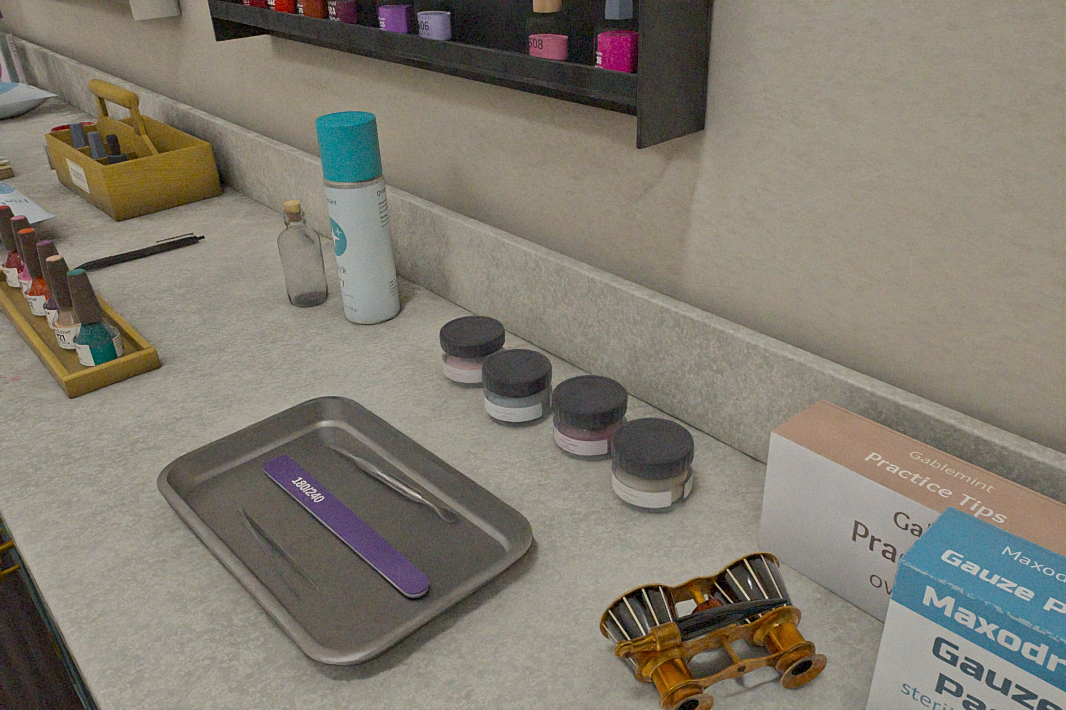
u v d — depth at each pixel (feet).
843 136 1.617
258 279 2.952
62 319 2.451
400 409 2.196
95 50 5.001
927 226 1.553
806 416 1.608
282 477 1.919
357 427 2.091
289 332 2.595
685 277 2.052
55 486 1.964
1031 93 1.350
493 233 2.441
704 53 1.762
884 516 1.441
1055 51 1.305
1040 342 1.472
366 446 2.047
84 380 2.304
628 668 1.459
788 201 1.759
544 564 1.685
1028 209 1.412
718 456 1.973
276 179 3.439
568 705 1.398
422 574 1.636
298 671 1.478
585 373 2.320
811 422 1.590
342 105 3.021
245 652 1.519
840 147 1.630
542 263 2.302
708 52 1.770
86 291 2.314
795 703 1.386
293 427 2.093
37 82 5.956
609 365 2.235
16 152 4.519
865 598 1.536
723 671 1.352
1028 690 1.084
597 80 1.758
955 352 1.596
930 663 1.181
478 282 2.573
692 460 1.792
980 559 1.150
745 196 1.837
